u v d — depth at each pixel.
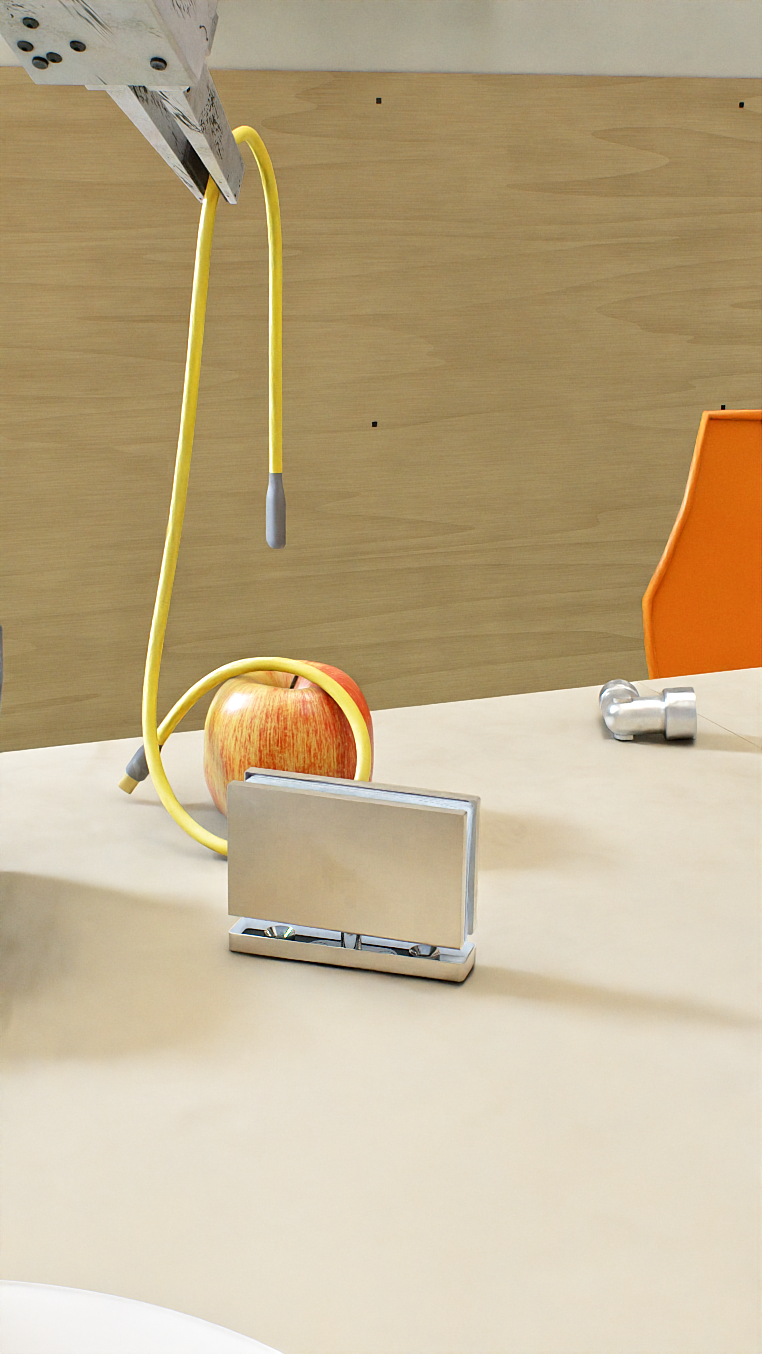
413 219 3.012
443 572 3.185
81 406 2.908
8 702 2.988
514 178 3.051
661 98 3.102
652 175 3.131
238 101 2.872
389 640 3.183
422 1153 0.621
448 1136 0.631
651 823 0.899
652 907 0.808
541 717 1.046
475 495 3.169
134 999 0.721
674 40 3.090
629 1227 0.582
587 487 3.236
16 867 0.839
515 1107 0.649
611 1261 0.565
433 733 1.018
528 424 3.169
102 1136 0.628
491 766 0.971
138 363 2.921
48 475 2.918
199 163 0.848
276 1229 0.579
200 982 0.735
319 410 3.039
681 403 3.256
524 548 3.225
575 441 3.206
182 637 3.058
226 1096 0.654
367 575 3.140
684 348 3.231
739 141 3.168
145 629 3.034
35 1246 0.568
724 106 3.143
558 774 0.961
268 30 2.866
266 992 0.728
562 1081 0.667
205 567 3.041
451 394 3.109
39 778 0.945
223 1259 0.564
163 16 0.712
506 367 3.130
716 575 1.639
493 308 3.096
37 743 3.021
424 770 0.964
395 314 3.042
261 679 0.887
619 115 3.085
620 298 3.167
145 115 0.800
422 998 0.725
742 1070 0.676
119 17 0.713
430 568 3.175
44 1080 0.662
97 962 0.750
